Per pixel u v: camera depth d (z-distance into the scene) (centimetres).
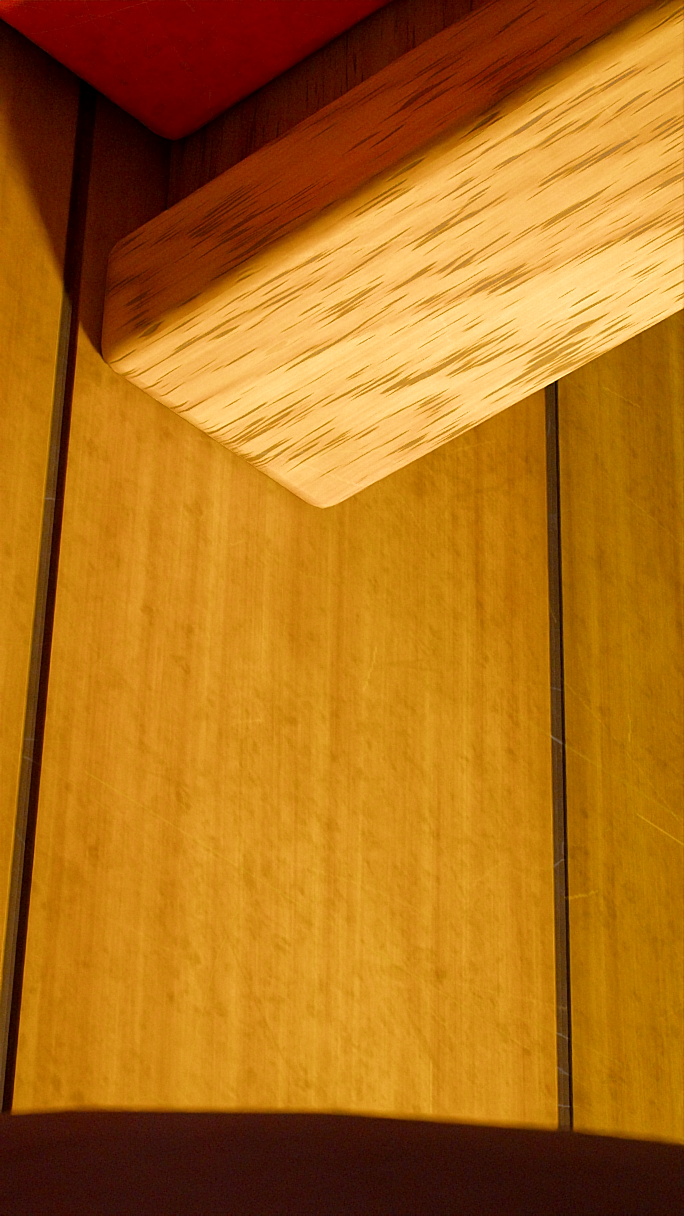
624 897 69.1
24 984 55.2
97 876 57.6
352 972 61.6
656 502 76.3
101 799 58.5
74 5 64.2
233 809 61.0
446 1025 63.0
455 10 62.8
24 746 57.5
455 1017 63.3
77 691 59.1
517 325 61.9
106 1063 55.9
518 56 58.0
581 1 57.5
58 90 65.8
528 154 58.5
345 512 67.2
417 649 67.2
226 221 62.0
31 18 64.5
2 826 56.4
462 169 58.8
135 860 58.5
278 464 65.0
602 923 68.1
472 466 71.3
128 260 63.7
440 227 60.0
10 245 62.7
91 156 65.7
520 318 61.7
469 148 58.5
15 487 60.1
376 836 63.8
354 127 60.5
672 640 74.5
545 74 57.4
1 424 60.5
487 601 69.7
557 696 70.2
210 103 66.1
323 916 61.7
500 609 69.9
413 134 59.1
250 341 62.3
